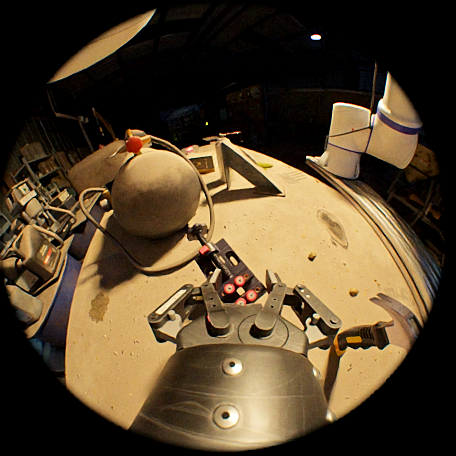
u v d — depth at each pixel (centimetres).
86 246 73.0
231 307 8.8
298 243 27.5
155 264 29.3
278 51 286.8
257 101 309.9
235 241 31.0
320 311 6.5
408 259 12.1
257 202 40.4
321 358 11.0
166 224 27.8
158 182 22.0
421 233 70.9
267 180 43.3
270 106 510.5
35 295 23.9
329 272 21.0
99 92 280.8
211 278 13.6
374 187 172.5
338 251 23.5
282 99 429.7
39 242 27.2
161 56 249.9
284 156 316.9
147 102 724.2
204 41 253.5
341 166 36.3
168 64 378.3
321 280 20.4
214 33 203.5
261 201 40.5
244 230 33.0
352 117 23.2
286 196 40.7
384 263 17.3
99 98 327.4
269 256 26.7
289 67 401.5
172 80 638.1
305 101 351.5
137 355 14.5
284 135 502.8
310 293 8.8
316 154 323.8
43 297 24.3
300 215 33.6
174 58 336.8
